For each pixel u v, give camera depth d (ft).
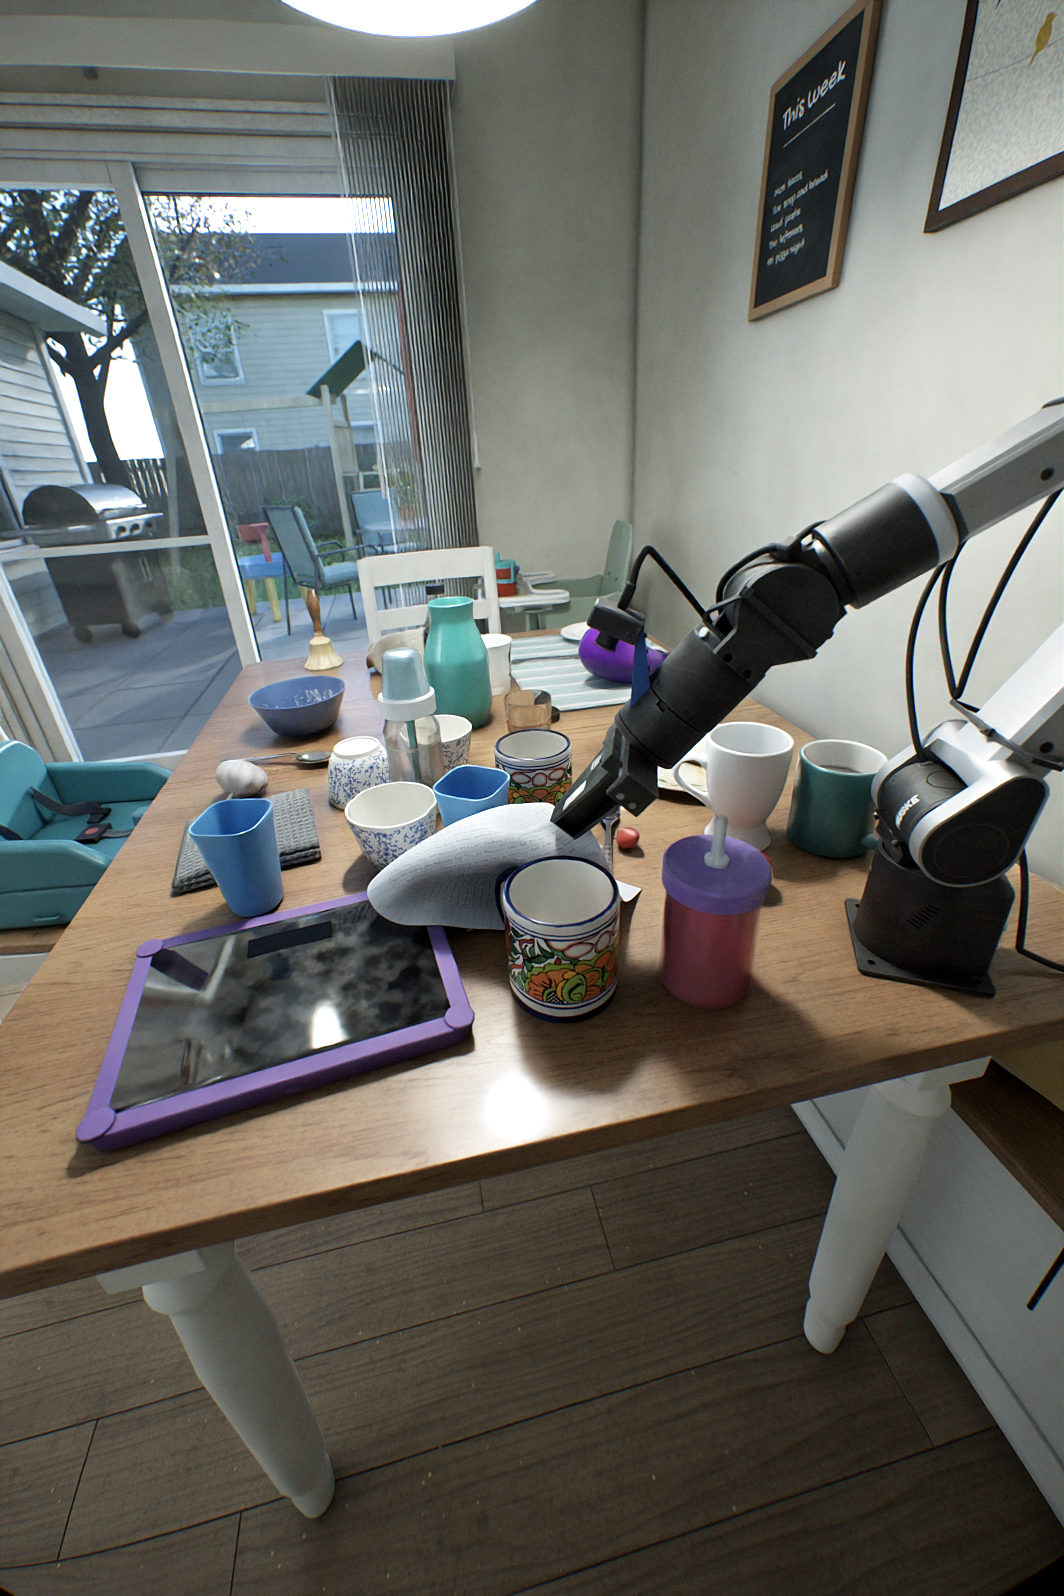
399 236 6.611
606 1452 2.513
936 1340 2.763
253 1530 2.393
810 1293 2.646
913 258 3.548
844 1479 2.417
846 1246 2.331
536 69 6.104
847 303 4.061
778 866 1.951
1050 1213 1.952
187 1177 1.183
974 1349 2.456
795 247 4.387
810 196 4.187
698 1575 2.232
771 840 2.081
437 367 7.049
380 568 5.318
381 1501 2.437
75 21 5.097
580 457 7.734
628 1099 1.274
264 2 5.576
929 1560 2.219
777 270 4.604
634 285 7.038
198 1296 1.585
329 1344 2.872
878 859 1.514
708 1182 3.401
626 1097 1.279
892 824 1.492
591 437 7.656
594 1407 2.630
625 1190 3.391
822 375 4.371
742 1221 3.218
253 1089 1.290
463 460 7.169
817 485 4.584
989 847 1.296
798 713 5.221
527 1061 1.372
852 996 1.473
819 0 3.978
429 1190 1.204
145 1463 2.575
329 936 1.705
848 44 3.737
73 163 5.827
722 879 1.351
